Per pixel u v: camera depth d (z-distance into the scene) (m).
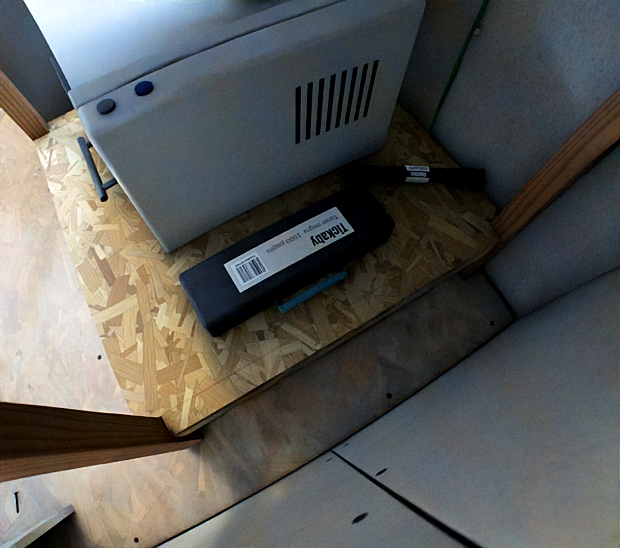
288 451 0.511
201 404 0.392
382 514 0.151
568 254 0.406
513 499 0.095
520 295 0.530
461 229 0.454
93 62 0.296
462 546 0.089
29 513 0.476
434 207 0.462
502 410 0.183
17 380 0.533
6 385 0.531
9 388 0.529
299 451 0.512
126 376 0.399
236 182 0.387
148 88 0.242
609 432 0.092
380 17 0.274
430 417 0.295
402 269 0.436
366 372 0.543
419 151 0.490
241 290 0.376
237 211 0.438
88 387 0.533
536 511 0.082
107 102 0.238
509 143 0.398
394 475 0.200
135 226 0.453
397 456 0.239
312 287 0.398
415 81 0.474
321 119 0.362
